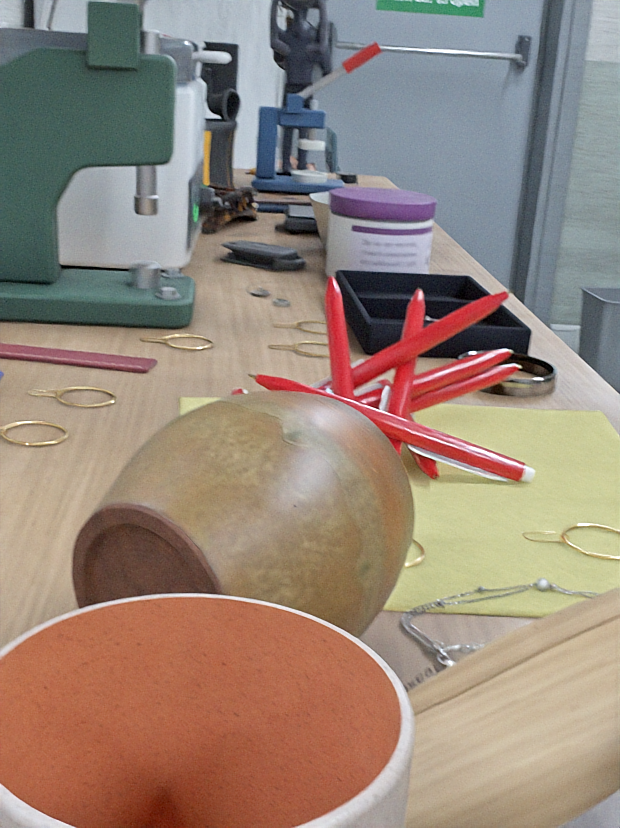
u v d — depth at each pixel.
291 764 0.240
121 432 0.552
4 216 0.739
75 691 0.228
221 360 0.684
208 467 0.304
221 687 0.240
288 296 0.863
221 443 0.311
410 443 0.510
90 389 0.613
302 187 1.409
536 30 4.080
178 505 0.295
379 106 4.131
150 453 0.318
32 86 0.714
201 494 0.298
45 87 0.714
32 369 0.641
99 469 0.504
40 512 0.456
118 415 0.575
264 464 0.306
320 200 1.069
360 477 0.320
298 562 0.300
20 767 0.220
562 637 0.287
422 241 0.902
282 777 0.243
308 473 0.309
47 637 0.218
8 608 0.381
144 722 0.241
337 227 0.904
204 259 0.980
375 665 0.213
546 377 0.656
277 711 0.238
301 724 0.236
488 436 0.581
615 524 0.482
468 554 0.444
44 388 0.609
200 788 0.249
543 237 4.112
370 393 0.547
